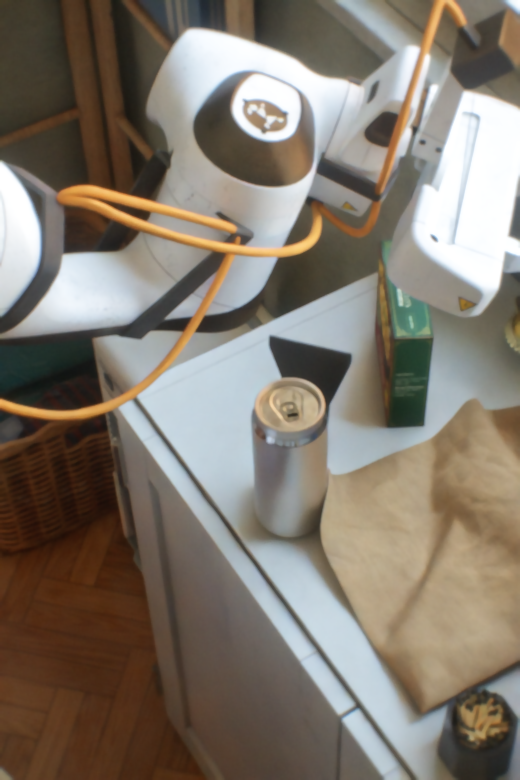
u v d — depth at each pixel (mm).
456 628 1160
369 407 1350
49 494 2142
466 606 1175
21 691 2002
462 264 959
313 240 934
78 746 1944
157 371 901
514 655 1149
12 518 2093
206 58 964
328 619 1197
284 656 1217
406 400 1300
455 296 967
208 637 1495
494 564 1191
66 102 2283
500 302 1438
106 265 945
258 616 1237
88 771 1919
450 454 1283
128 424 1359
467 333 1410
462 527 1224
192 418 1347
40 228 814
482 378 1371
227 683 1510
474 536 1215
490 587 1181
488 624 1163
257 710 1439
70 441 2143
